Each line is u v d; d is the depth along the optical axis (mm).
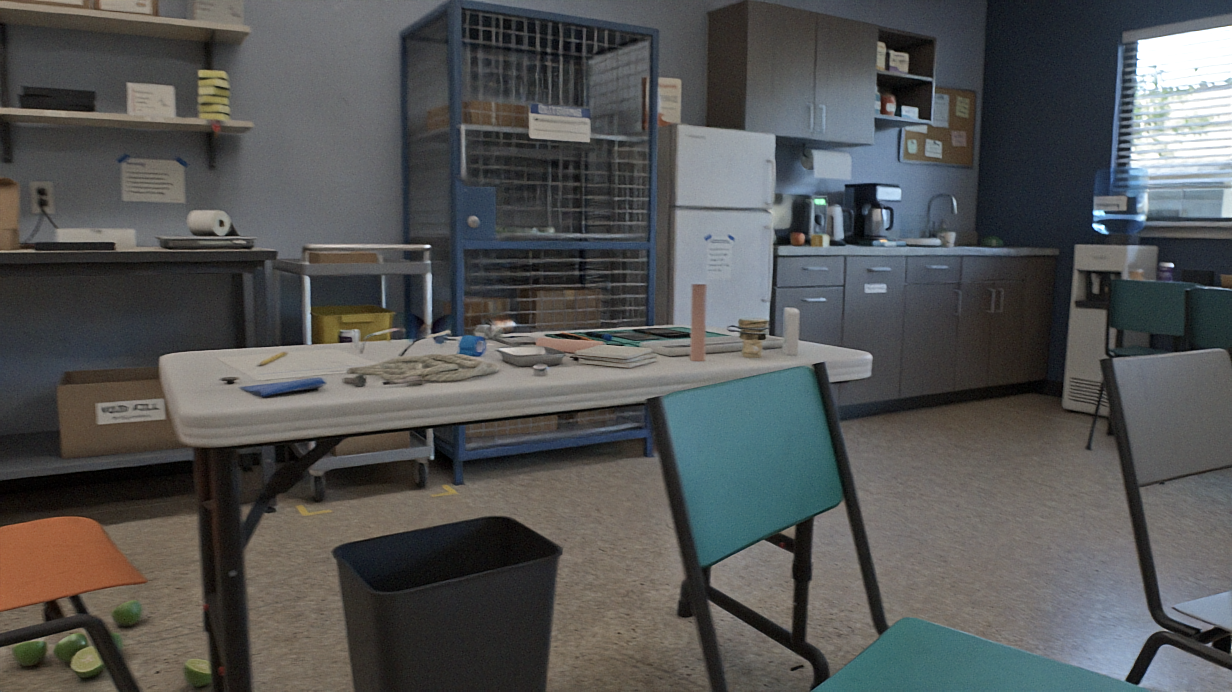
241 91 3305
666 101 3997
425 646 1434
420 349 1629
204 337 3346
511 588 1512
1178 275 4543
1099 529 2820
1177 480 3399
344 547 1588
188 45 3190
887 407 4663
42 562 1288
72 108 2823
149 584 2297
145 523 2777
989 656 1027
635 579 2394
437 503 3044
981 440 4068
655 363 1487
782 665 1916
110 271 2582
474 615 1478
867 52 4506
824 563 2522
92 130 3064
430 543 1690
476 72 3781
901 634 1088
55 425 3116
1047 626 2108
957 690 958
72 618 1135
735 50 4176
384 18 3549
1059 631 2080
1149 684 1822
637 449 3843
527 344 1691
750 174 3855
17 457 2698
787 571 2460
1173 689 1799
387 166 3633
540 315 3601
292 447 3218
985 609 2208
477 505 3028
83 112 2813
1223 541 2700
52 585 1194
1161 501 3123
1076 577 2416
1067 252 5089
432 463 3569
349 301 3620
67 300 3089
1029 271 5022
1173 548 2641
